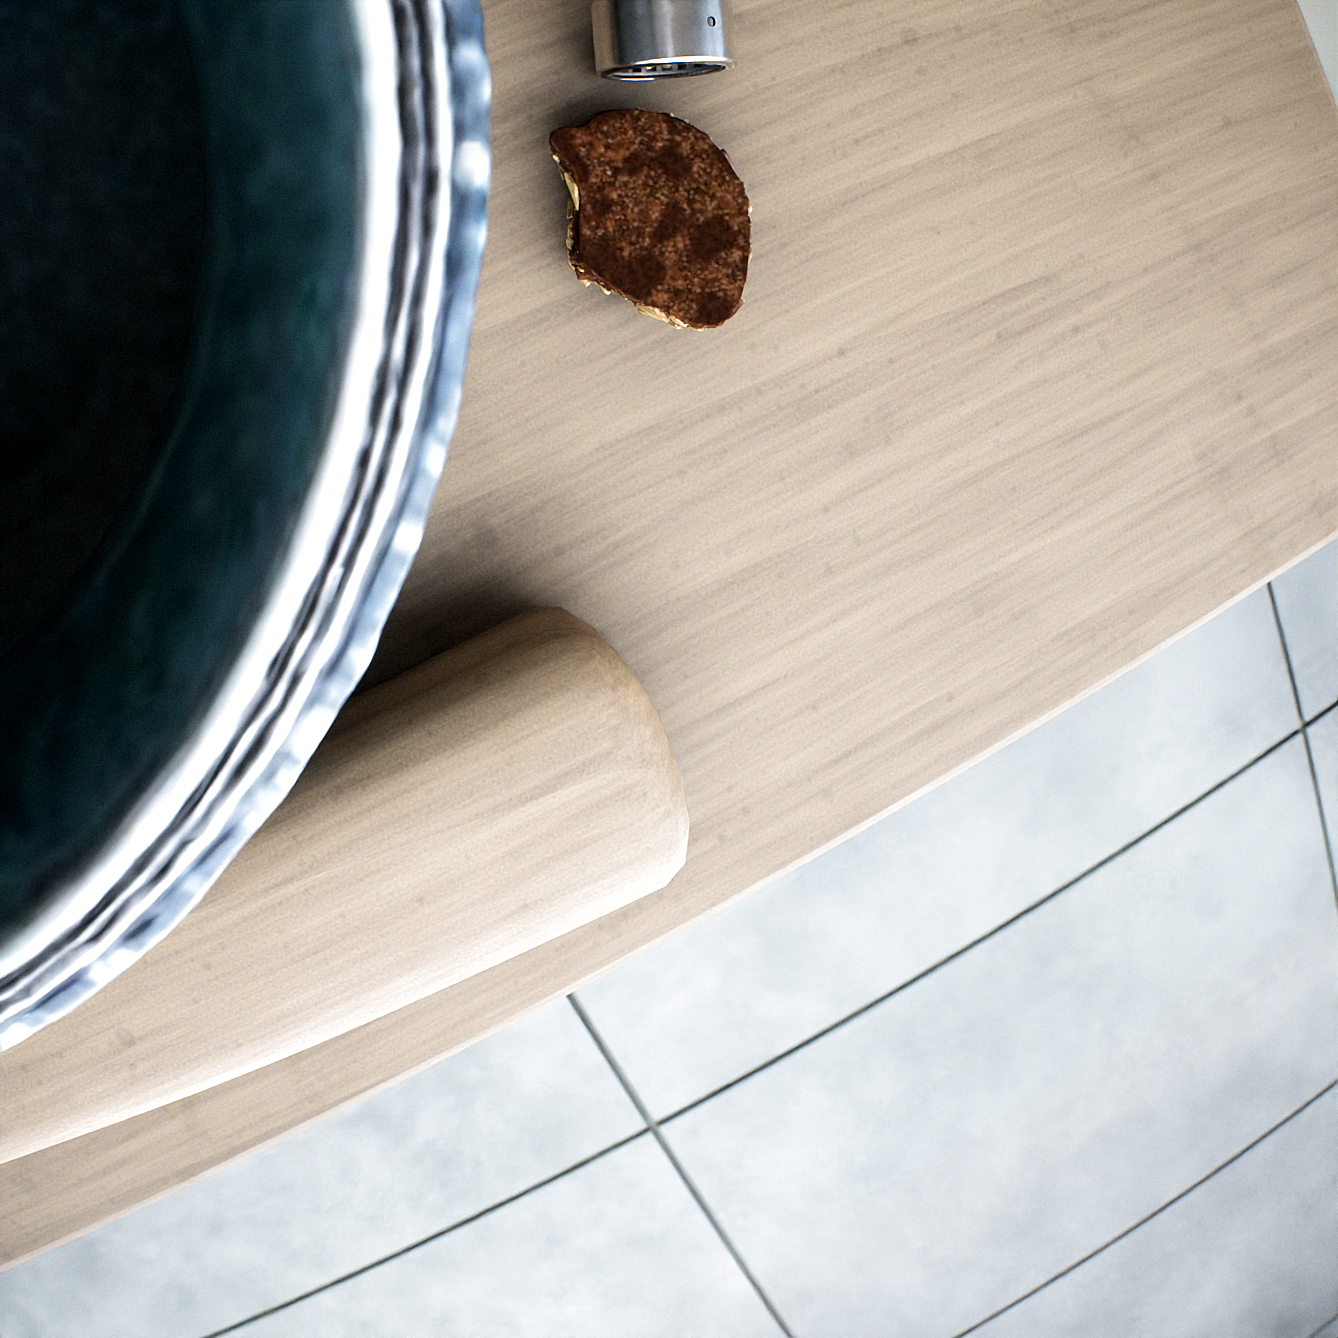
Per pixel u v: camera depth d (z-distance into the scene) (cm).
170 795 15.7
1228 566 38.1
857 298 33.2
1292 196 35.4
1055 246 34.1
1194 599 38.1
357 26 14.2
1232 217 35.1
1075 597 37.0
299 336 15.6
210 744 15.7
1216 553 37.9
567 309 31.5
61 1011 16.7
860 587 35.3
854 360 33.6
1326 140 35.2
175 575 16.8
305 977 29.7
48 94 25.6
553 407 32.1
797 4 30.7
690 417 33.0
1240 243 35.4
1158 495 36.8
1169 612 38.0
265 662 15.6
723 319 30.6
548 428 32.2
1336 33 49.3
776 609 34.9
